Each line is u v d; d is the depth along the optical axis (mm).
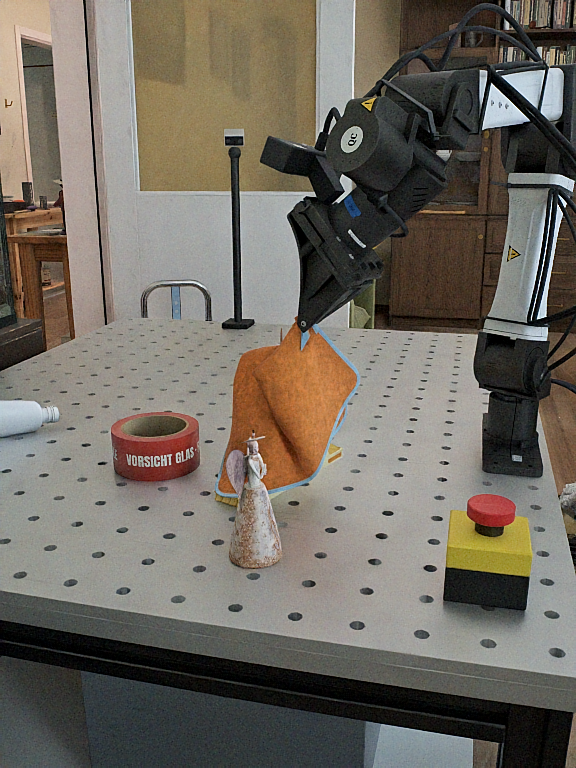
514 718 559
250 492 666
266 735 930
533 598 622
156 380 1257
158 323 1706
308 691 604
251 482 667
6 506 793
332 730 902
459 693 553
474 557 600
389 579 653
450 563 607
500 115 740
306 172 723
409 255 4812
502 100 738
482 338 905
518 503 798
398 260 4842
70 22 2571
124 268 2752
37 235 3028
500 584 602
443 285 4816
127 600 622
